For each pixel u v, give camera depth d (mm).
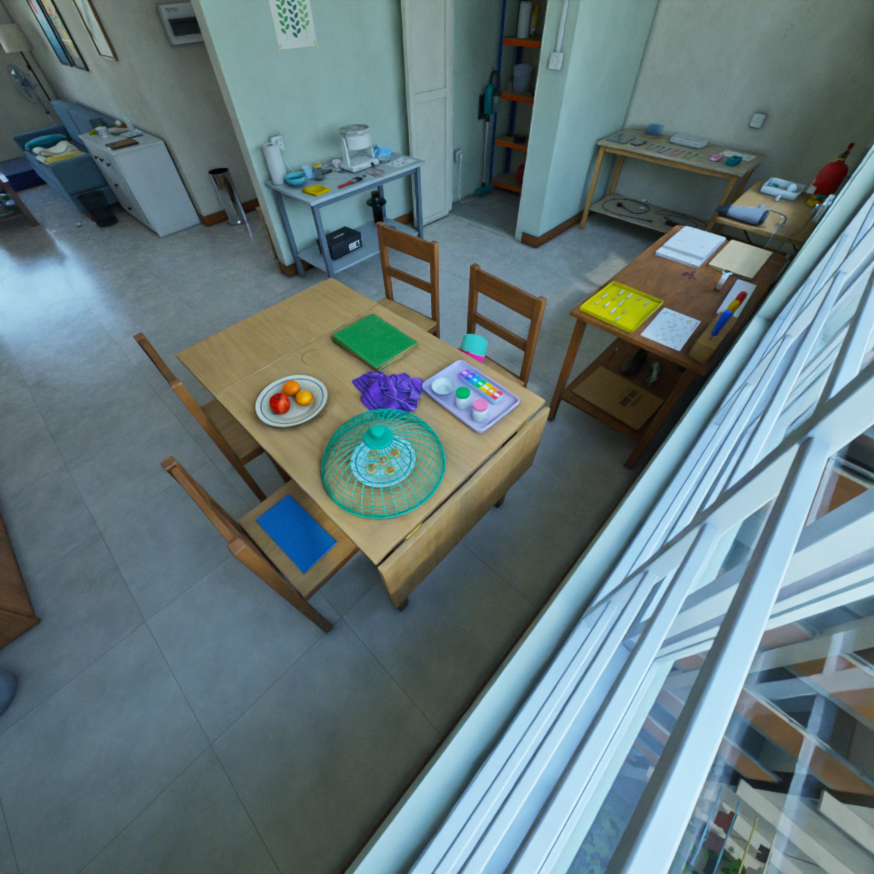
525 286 3182
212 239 3855
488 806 403
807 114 2742
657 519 745
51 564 1766
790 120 2818
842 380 268
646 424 1973
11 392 2507
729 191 2878
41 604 1653
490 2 3300
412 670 1481
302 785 1273
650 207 3671
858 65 2458
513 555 1760
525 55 3767
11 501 1983
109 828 1207
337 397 1368
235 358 1515
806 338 493
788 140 2886
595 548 748
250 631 1577
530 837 217
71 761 1315
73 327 2955
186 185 3810
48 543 1832
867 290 348
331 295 1786
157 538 1841
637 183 3759
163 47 3099
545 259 3460
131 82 3290
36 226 4199
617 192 3929
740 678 158
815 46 2535
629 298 1739
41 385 2543
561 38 2522
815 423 233
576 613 674
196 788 1270
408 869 484
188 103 3407
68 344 2820
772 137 2936
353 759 1315
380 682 1458
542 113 2885
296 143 2807
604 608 535
